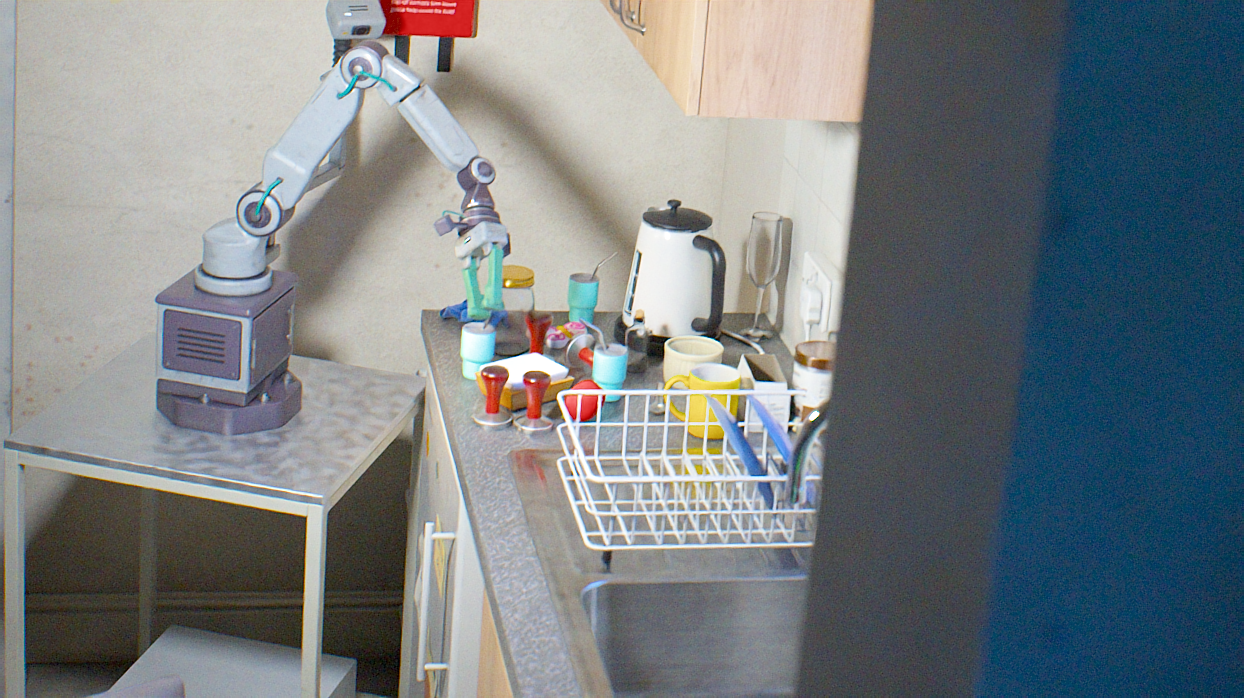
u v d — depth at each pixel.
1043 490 1.070
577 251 4.339
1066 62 1.016
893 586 1.224
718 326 3.677
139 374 3.741
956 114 1.152
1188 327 1.067
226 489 3.382
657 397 3.489
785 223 3.869
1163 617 1.106
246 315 3.491
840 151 3.559
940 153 1.175
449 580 3.370
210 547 4.311
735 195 4.267
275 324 3.603
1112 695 1.111
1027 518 1.072
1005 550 1.074
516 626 2.742
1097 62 1.020
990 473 1.084
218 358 3.517
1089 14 1.013
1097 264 1.046
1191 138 1.042
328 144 3.500
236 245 3.531
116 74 4.038
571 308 3.806
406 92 3.466
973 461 1.108
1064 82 1.018
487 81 4.210
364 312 4.266
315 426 3.607
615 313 3.885
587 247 4.342
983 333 1.101
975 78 1.126
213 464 3.423
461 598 3.308
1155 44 1.025
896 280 1.239
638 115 4.299
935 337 1.172
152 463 3.403
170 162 4.103
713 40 3.247
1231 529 1.102
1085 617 1.095
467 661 3.336
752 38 3.260
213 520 4.298
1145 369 1.067
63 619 4.256
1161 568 1.098
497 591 2.828
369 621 4.412
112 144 4.068
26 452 3.430
